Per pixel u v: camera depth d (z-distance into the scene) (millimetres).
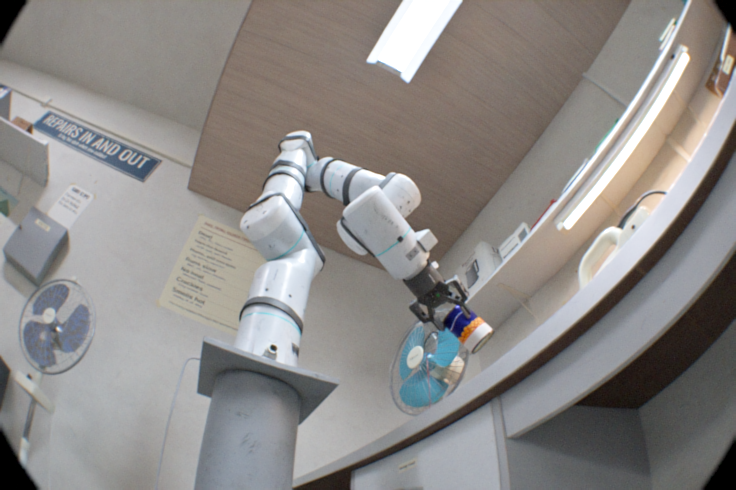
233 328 1544
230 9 1845
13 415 569
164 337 1321
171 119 2321
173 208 1819
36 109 1565
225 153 1834
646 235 342
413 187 921
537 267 1317
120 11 1688
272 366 527
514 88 1582
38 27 1471
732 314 464
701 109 745
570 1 1239
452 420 590
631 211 499
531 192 1672
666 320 303
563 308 442
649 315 333
